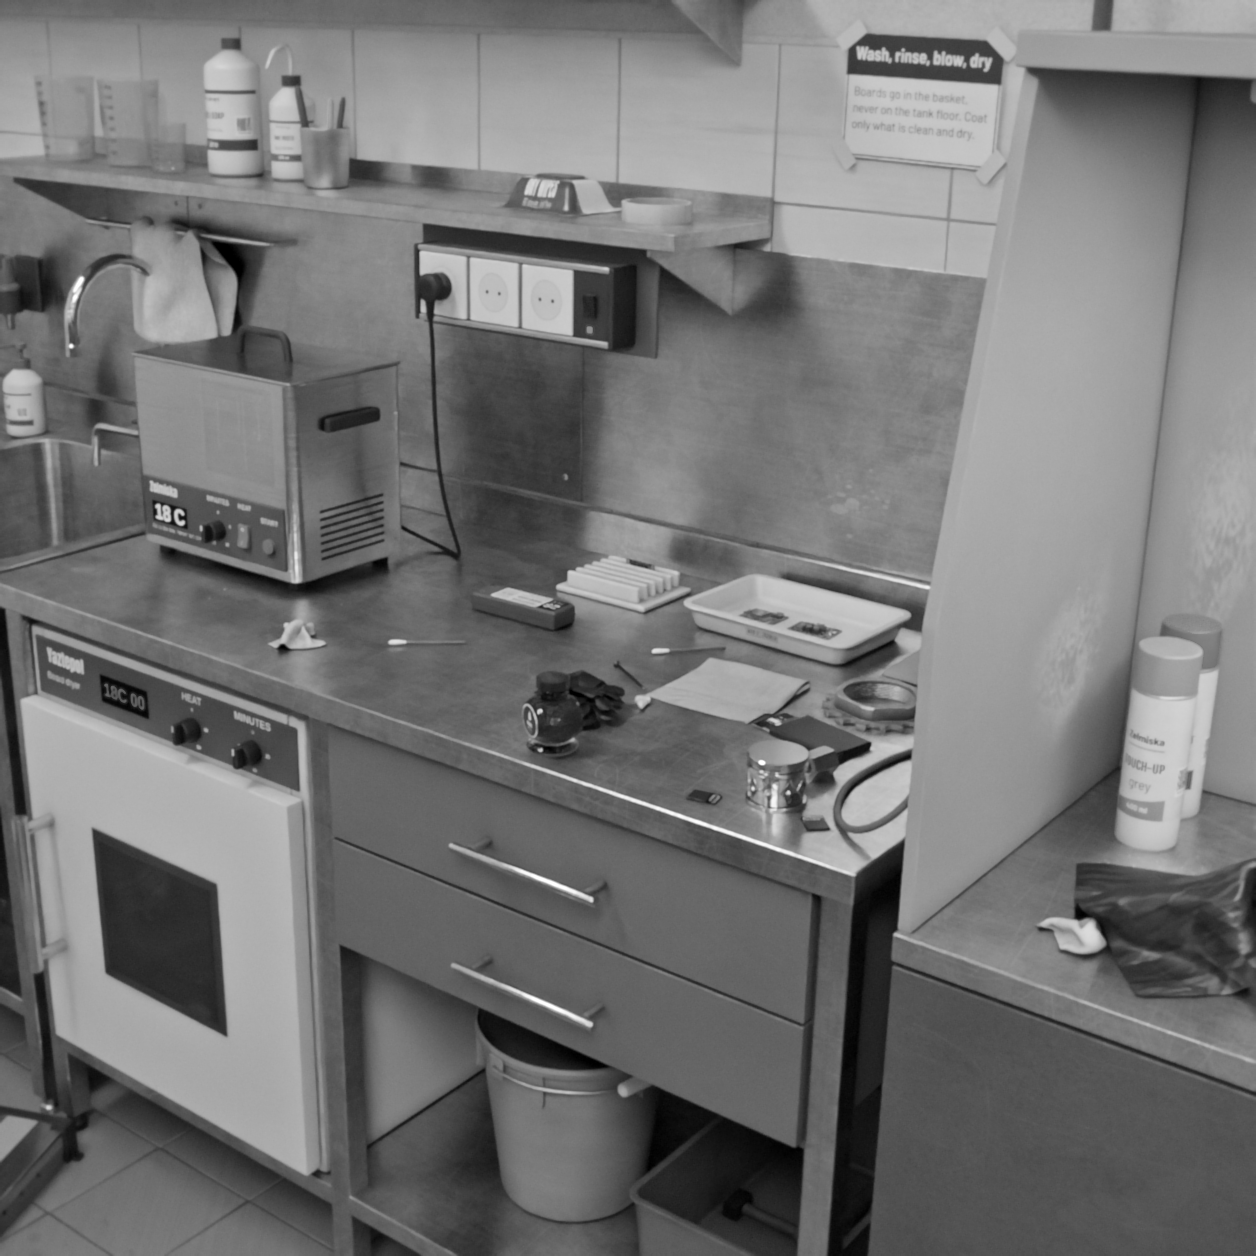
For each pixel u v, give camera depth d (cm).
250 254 289.5
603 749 191.4
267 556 239.0
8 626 245.8
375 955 213.2
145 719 233.1
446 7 252.7
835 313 226.2
